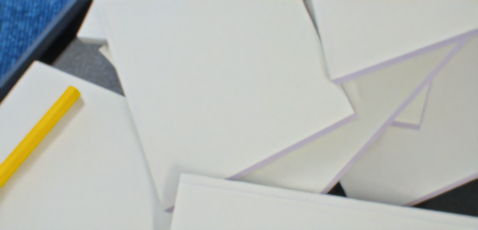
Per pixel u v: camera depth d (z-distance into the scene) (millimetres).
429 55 625
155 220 640
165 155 638
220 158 619
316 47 616
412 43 575
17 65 783
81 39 727
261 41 636
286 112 610
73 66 791
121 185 658
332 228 586
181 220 589
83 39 726
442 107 652
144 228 637
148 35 677
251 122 618
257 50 635
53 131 687
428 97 658
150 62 668
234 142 619
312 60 615
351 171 645
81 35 723
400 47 578
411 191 629
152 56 669
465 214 689
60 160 672
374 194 634
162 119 648
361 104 623
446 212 693
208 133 629
